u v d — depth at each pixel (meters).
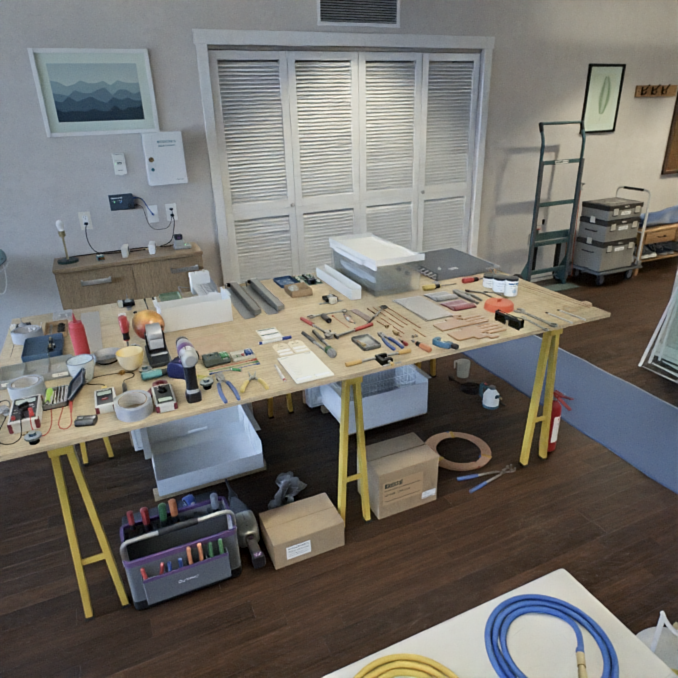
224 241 3.895
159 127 3.468
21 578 2.087
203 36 3.366
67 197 3.394
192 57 3.402
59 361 2.011
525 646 0.989
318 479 2.597
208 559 1.943
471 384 3.402
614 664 0.941
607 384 3.375
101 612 1.937
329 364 1.953
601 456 2.703
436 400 3.254
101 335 2.262
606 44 4.682
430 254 3.139
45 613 1.938
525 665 0.956
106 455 2.822
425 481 2.370
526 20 4.279
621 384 3.370
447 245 4.811
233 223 3.923
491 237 4.924
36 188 3.306
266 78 3.661
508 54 4.321
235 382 1.845
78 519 2.383
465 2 4.016
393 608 1.922
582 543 2.178
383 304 2.519
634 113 5.102
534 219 4.755
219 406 1.710
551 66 4.530
